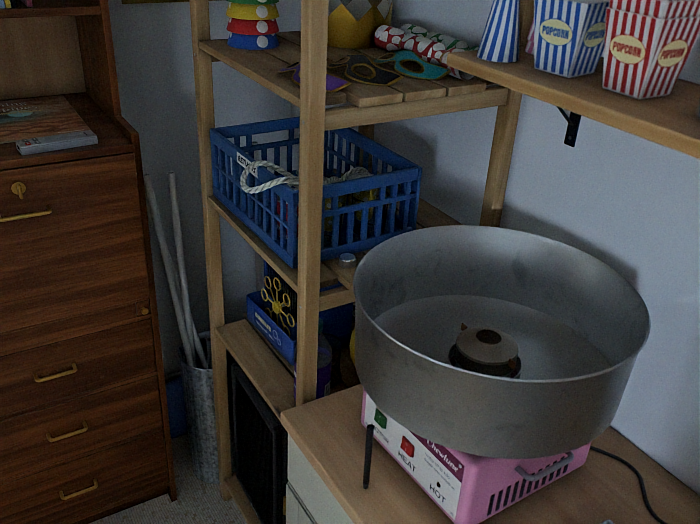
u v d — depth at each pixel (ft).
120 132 5.328
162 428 6.562
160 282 7.601
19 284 5.146
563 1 3.306
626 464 4.184
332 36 4.840
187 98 6.830
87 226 5.215
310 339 4.390
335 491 3.949
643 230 3.964
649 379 4.160
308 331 4.350
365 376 3.620
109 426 6.226
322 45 3.510
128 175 5.201
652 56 3.029
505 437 3.216
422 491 3.934
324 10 3.430
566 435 3.270
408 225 4.887
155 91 6.634
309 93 3.595
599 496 3.970
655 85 3.153
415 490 3.938
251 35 4.647
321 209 3.973
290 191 4.195
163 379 6.306
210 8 6.556
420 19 5.263
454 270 4.467
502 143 4.513
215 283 5.825
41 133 5.179
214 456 7.089
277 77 4.076
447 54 3.839
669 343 3.982
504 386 3.057
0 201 4.807
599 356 4.058
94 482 6.368
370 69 4.357
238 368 6.175
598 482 4.063
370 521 3.734
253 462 6.275
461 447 3.300
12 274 5.084
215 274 5.784
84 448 6.191
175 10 6.398
